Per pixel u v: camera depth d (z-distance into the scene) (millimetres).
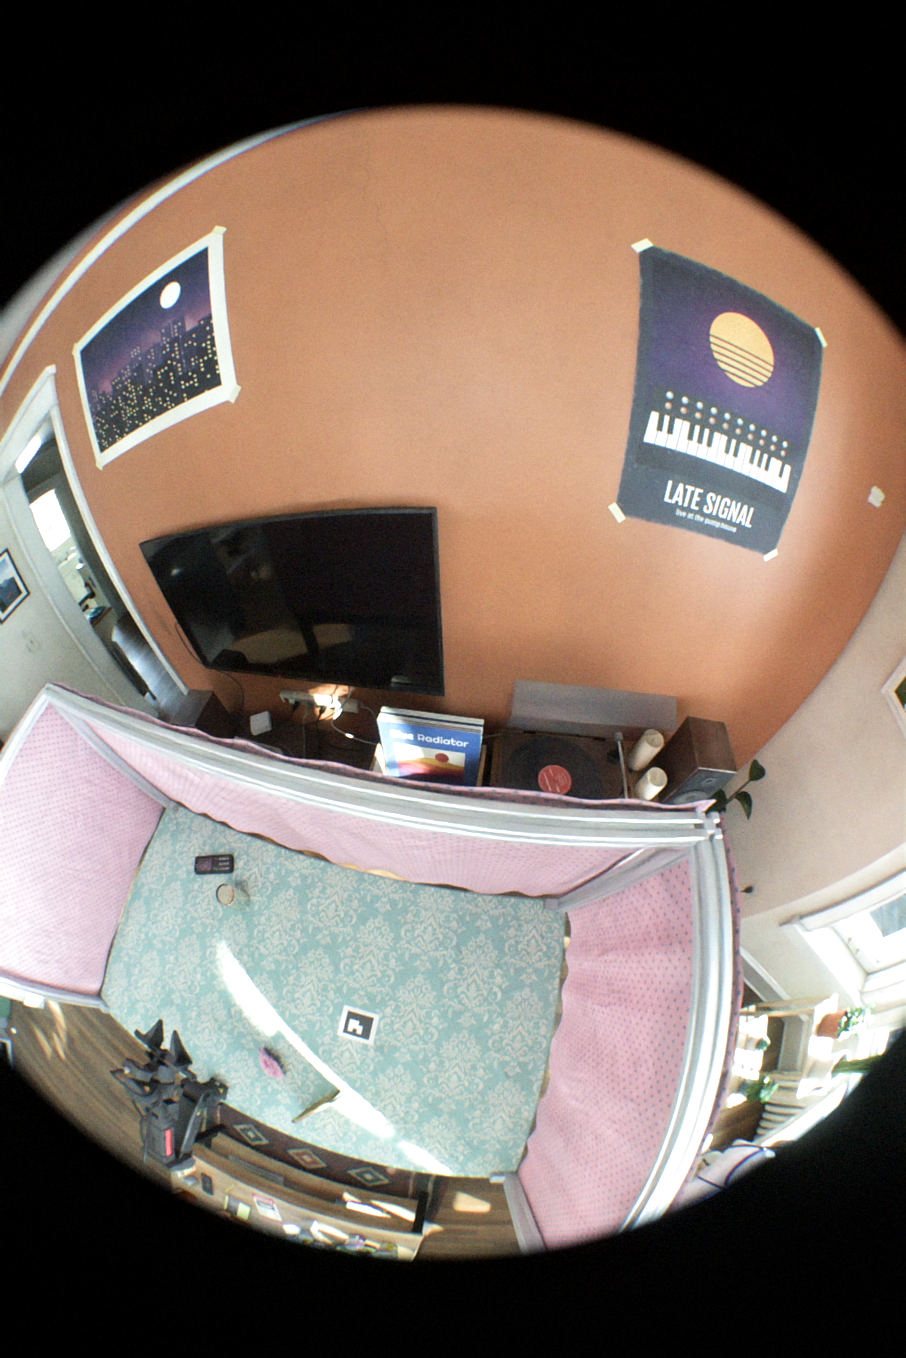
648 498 565
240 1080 334
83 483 630
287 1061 408
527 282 303
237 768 325
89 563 2655
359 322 394
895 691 372
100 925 490
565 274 273
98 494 672
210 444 590
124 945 517
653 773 925
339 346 433
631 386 411
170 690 2377
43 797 416
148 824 777
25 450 444
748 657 774
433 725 998
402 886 748
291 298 340
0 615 763
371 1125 302
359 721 1348
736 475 458
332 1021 504
